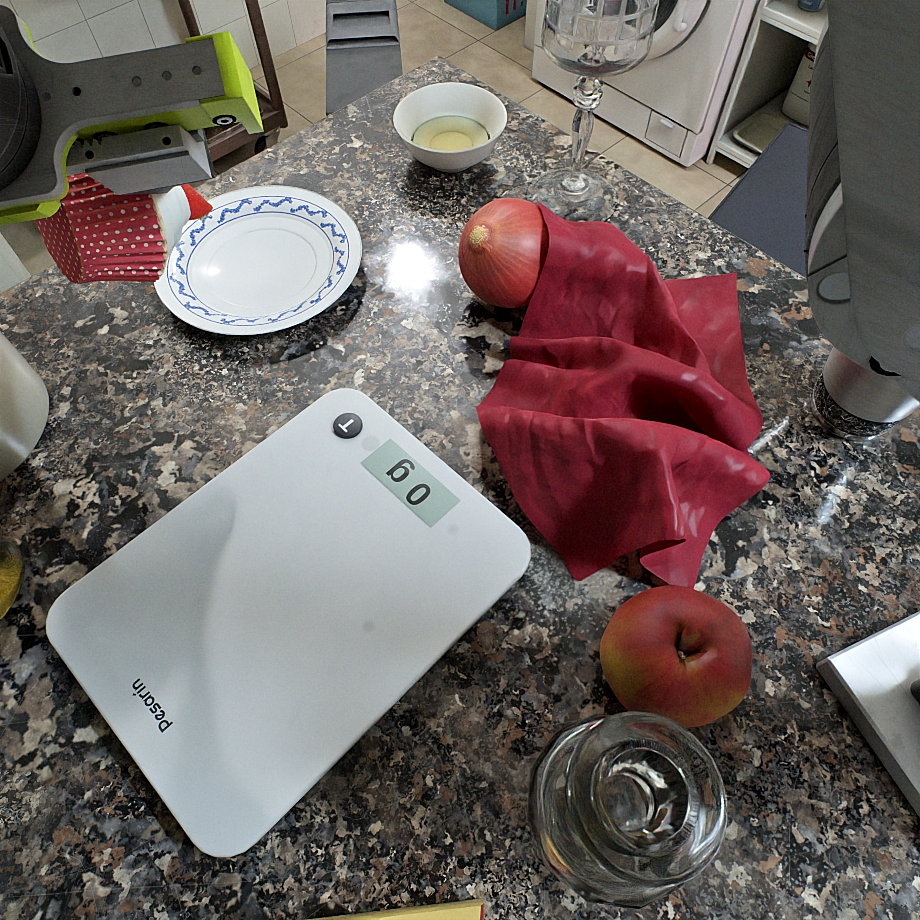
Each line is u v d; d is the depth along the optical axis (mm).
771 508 411
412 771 341
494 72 2174
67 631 360
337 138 590
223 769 326
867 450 430
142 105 230
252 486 402
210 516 392
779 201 1263
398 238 528
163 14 1917
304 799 336
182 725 336
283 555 380
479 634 375
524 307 492
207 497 398
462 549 381
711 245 521
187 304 478
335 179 563
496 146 582
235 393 457
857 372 386
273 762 327
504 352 472
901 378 120
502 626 377
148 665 351
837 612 379
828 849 323
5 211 238
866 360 118
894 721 336
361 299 498
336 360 470
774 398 451
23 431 423
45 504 418
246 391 458
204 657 353
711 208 1852
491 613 381
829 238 100
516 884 317
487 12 2266
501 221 430
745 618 378
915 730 334
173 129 242
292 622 361
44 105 228
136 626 361
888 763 335
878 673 347
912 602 382
